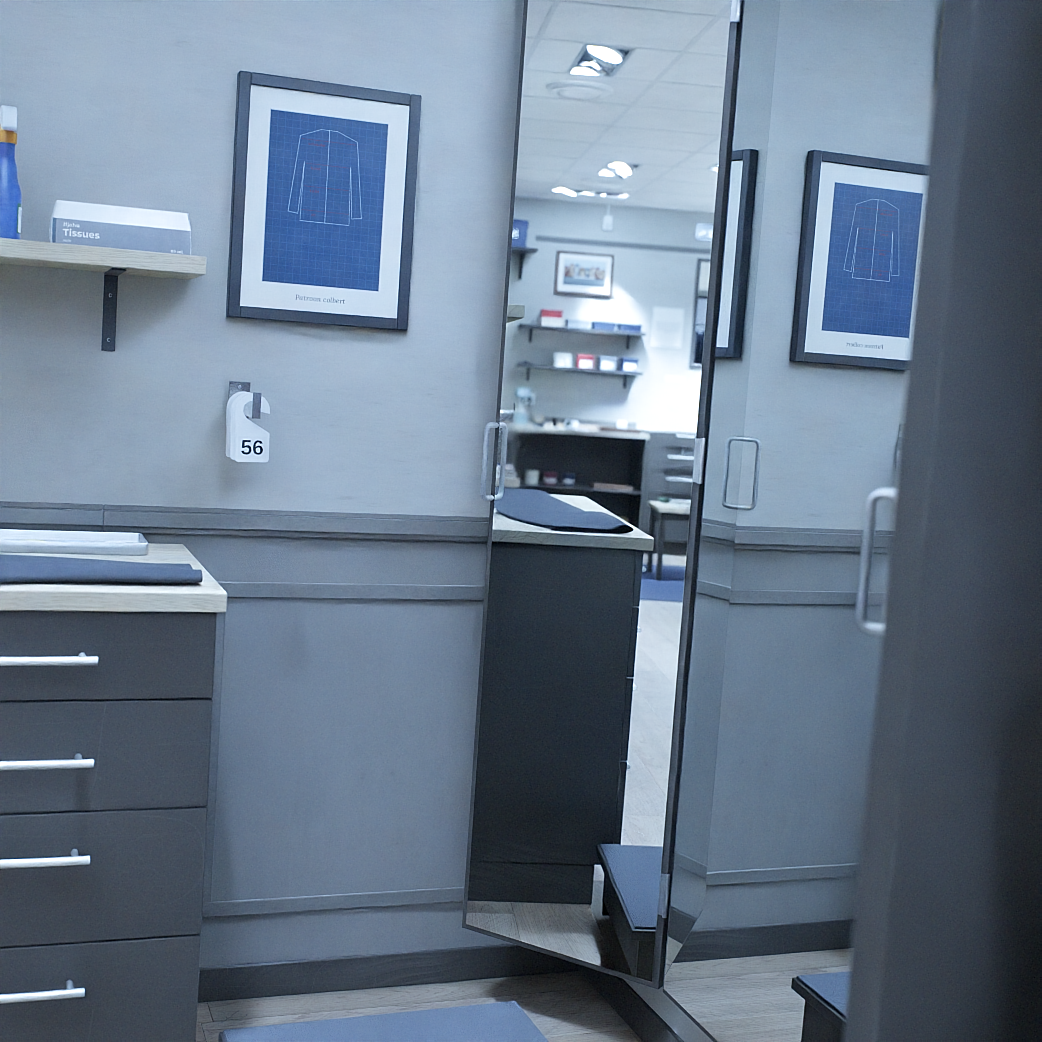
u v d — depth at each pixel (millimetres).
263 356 2691
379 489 2797
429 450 2823
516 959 3004
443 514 2848
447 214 2779
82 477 2607
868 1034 1026
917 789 1006
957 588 998
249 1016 2743
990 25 954
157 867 2190
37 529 2579
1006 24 958
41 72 2504
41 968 2148
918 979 1026
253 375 2689
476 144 2782
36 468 2578
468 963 2968
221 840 2772
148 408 2632
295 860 2828
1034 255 987
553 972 3037
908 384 1005
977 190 965
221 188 2630
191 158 2606
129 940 2189
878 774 1024
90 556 2437
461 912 2962
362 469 2781
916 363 996
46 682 2102
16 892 2123
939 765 1010
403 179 2721
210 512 2682
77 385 2585
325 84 2645
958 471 987
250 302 2651
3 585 2086
